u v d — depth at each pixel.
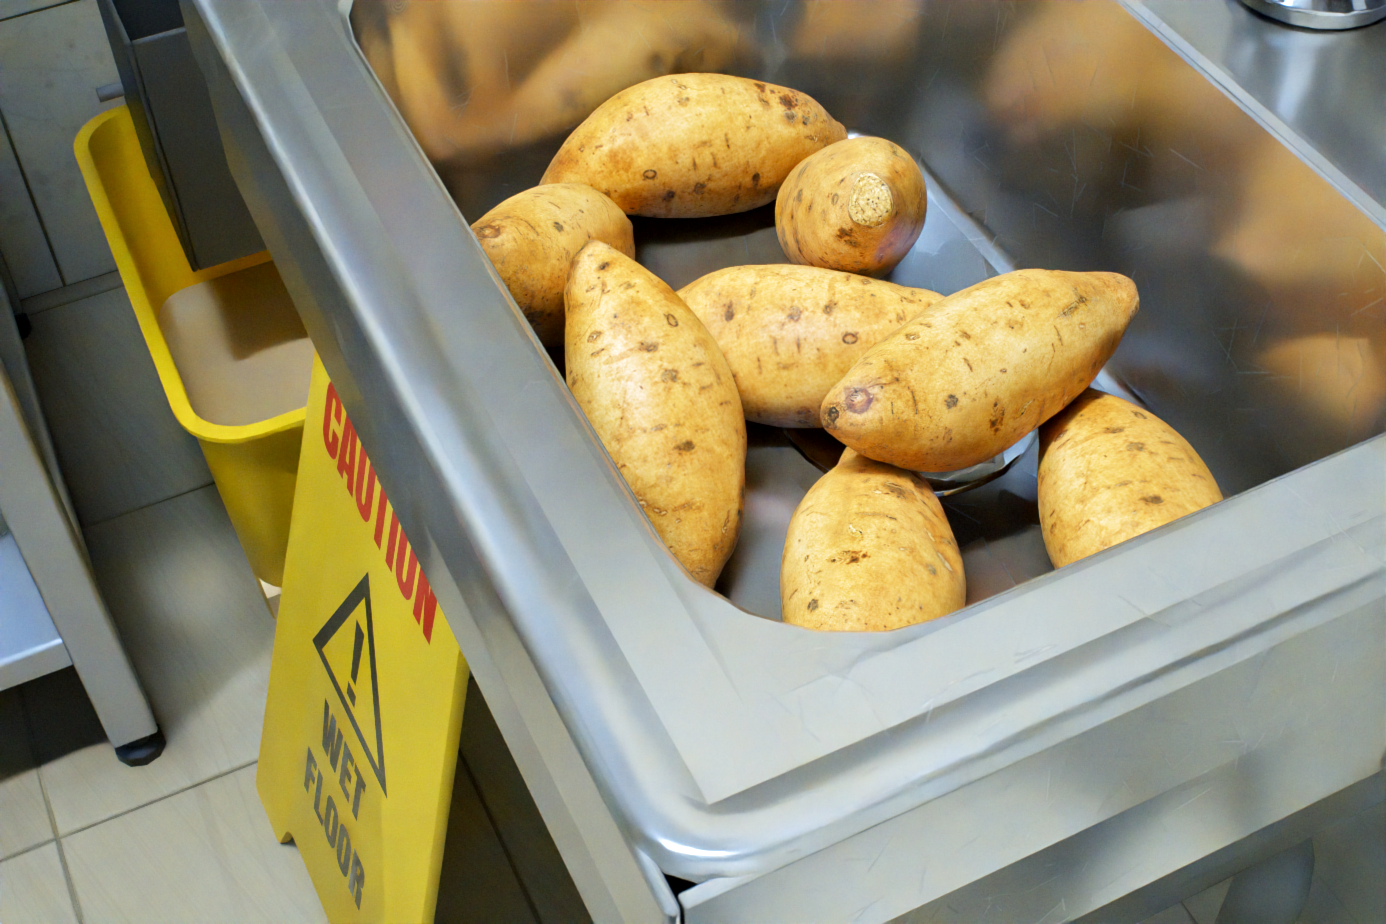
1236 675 0.379
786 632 0.381
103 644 1.260
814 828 0.347
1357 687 0.415
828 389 0.559
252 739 1.382
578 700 0.368
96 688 1.288
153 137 1.271
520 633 0.384
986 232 0.652
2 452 1.106
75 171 1.670
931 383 0.504
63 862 1.313
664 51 0.651
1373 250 0.477
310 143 0.500
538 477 0.413
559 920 1.270
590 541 0.400
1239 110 0.511
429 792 0.992
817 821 0.347
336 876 1.189
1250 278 0.527
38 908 1.285
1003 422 0.516
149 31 1.368
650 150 0.623
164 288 1.543
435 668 0.950
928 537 0.502
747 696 0.370
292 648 1.190
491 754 1.368
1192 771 0.404
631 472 0.523
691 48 0.656
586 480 0.412
